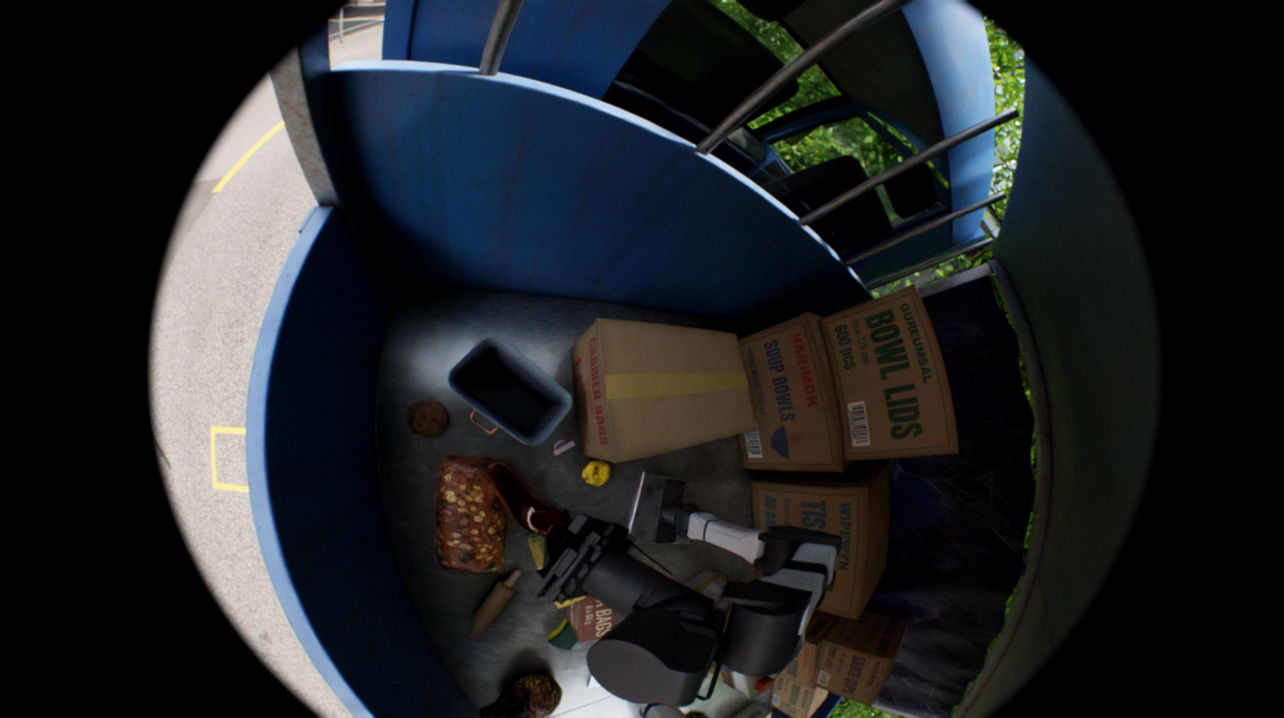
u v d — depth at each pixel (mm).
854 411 578
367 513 242
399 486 340
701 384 570
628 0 85
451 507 312
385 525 287
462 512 319
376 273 306
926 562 567
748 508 827
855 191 339
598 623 361
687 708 417
